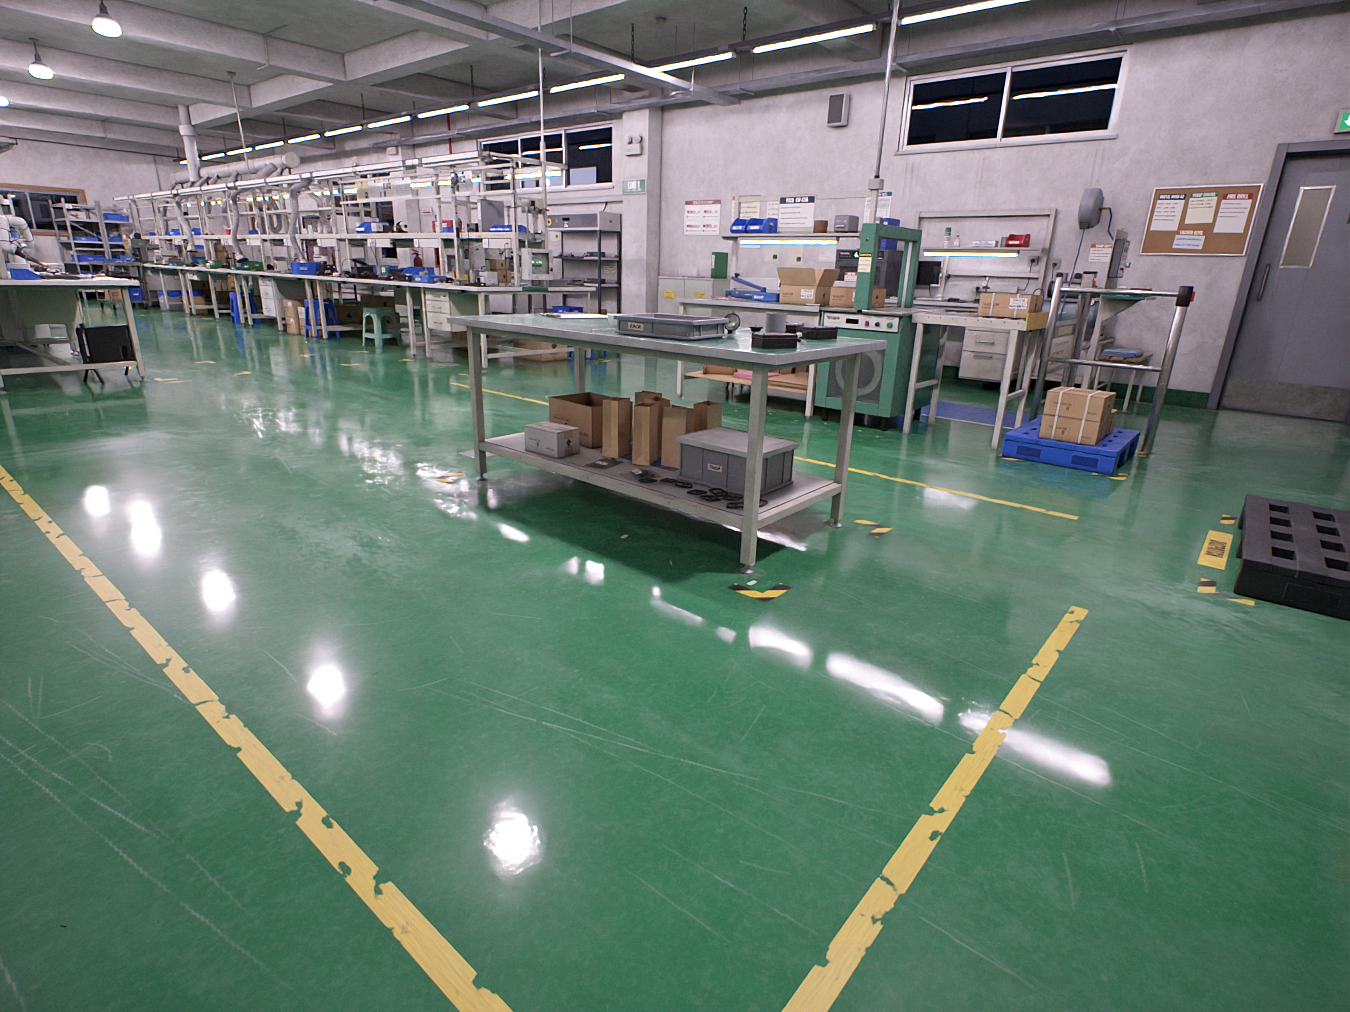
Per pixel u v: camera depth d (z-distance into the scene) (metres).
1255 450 4.658
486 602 2.232
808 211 5.528
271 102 10.334
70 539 2.611
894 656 1.993
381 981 1.051
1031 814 1.421
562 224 10.145
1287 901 1.238
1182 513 3.324
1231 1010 1.049
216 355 7.451
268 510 2.974
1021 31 6.425
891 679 1.879
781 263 8.516
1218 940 1.160
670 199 9.361
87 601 2.156
